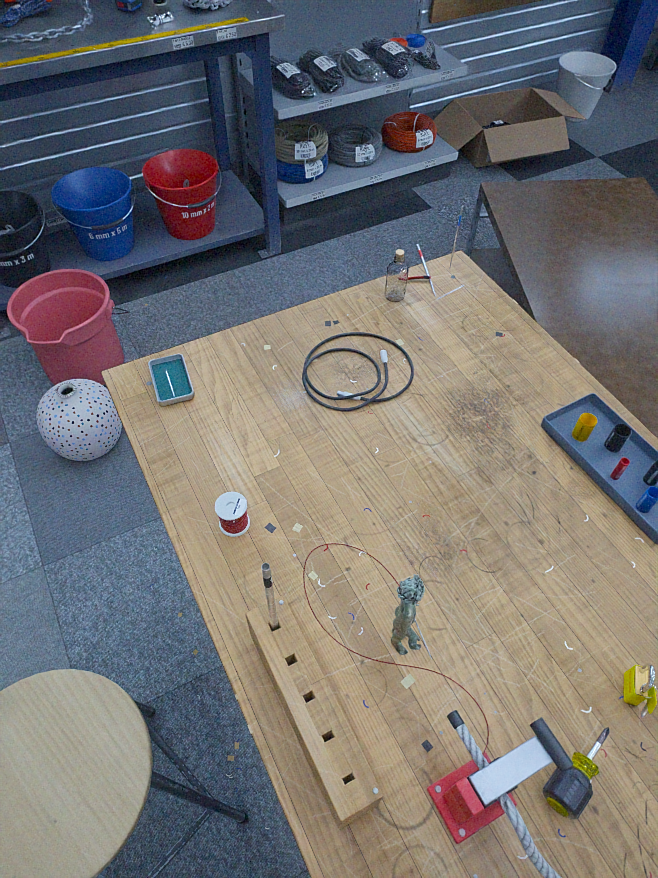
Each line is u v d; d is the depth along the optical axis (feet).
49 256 8.156
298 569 2.811
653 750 2.378
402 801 2.269
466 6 9.666
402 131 9.425
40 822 2.949
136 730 3.193
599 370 5.529
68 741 3.159
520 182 7.324
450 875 2.138
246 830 4.669
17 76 5.734
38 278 6.934
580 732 2.414
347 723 2.198
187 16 6.386
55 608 5.683
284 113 7.971
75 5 6.532
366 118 10.071
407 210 9.474
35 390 7.248
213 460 3.164
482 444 3.240
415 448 3.220
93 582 5.837
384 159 9.474
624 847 2.191
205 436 3.254
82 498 6.382
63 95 8.036
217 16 6.393
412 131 9.887
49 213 8.232
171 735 5.056
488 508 3.010
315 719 2.203
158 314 8.041
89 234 7.701
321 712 2.217
